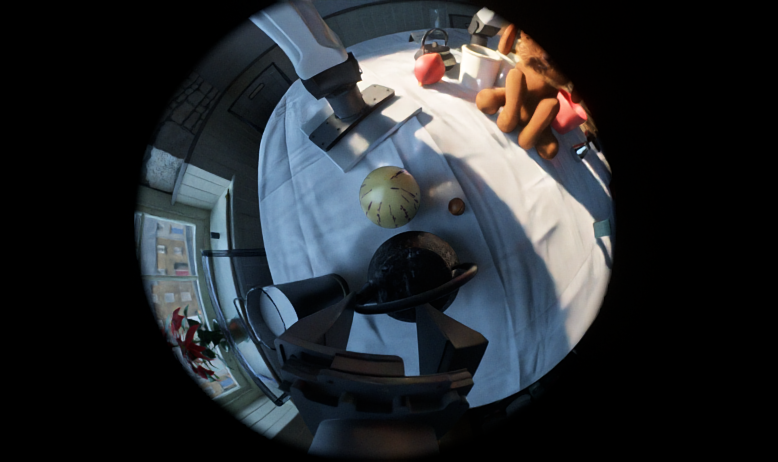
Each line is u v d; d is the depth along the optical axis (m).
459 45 0.246
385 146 0.245
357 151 0.238
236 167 0.654
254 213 0.725
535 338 0.120
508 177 0.186
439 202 0.209
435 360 0.061
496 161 0.195
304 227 0.256
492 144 0.200
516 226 0.173
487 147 0.202
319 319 0.073
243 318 0.435
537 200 0.165
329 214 0.248
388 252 0.165
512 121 0.157
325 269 0.234
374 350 0.192
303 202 0.266
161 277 0.203
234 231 0.527
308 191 0.267
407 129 0.241
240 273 0.479
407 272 0.143
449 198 0.207
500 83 0.188
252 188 0.762
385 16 0.455
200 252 0.516
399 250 0.151
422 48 0.192
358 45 0.379
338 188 0.252
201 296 0.418
